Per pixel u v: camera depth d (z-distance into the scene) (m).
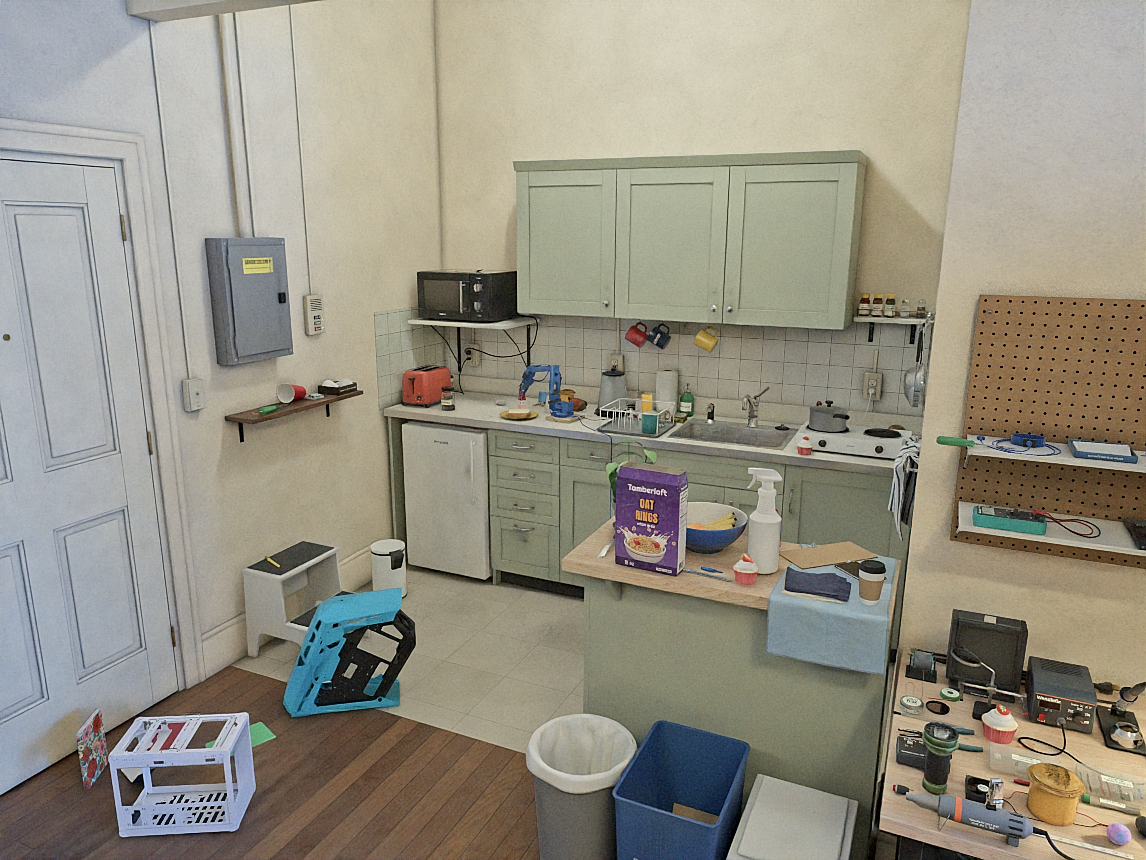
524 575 4.311
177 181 3.078
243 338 3.319
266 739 3.025
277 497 3.722
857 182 3.461
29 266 2.626
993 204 1.872
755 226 3.643
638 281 3.926
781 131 3.804
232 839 2.537
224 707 3.230
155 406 3.075
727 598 2.186
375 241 4.160
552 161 3.943
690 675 2.398
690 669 2.393
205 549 3.380
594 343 4.430
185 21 3.039
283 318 3.507
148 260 2.988
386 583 4.115
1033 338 1.877
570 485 3.995
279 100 3.488
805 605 2.098
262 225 3.474
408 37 4.230
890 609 2.075
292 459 3.784
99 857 2.464
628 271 3.927
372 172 4.083
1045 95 1.787
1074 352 1.849
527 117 4.312
